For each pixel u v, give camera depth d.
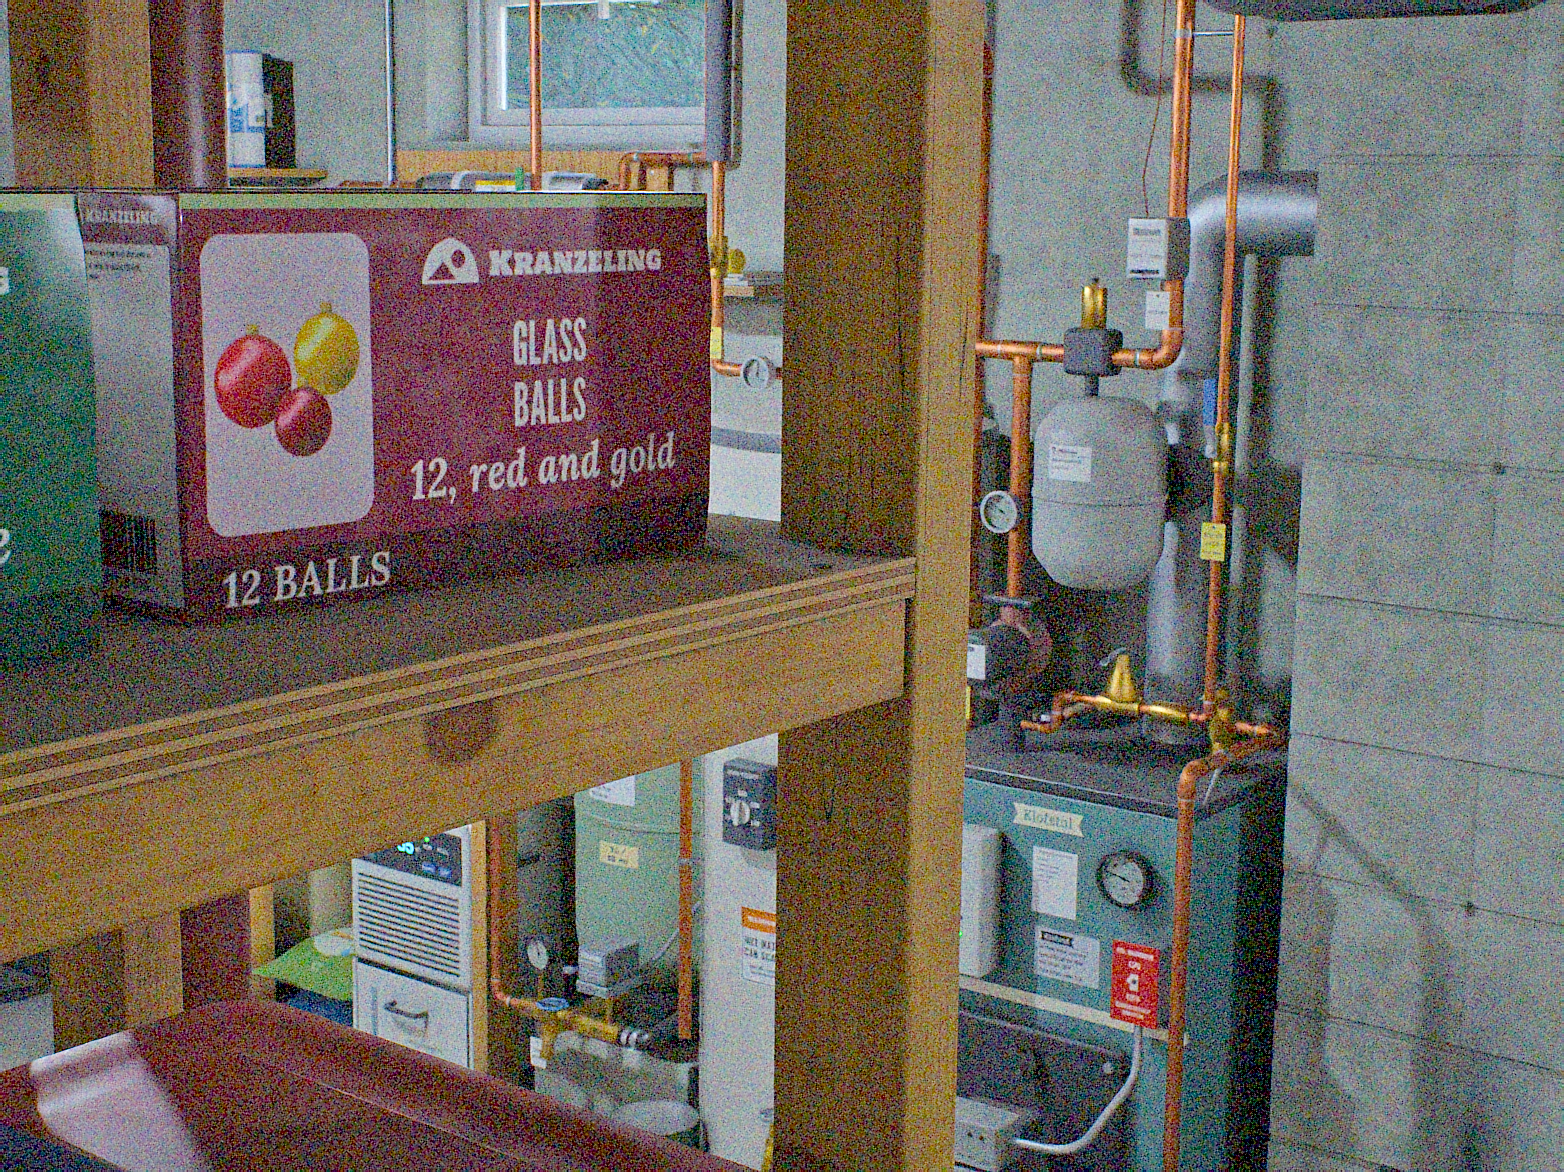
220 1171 0.862
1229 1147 3.496
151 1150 0.880
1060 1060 3.446
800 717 0.800
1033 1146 3.269
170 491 0.689
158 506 0.694
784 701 0.791
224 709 0.593
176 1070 0.958
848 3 0.827
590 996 4.962
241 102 4.945
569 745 0.706
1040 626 3.551
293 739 0.613
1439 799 3.175
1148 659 3.664
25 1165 0.701
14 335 0.616
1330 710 3.255
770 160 4.377
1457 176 3.046
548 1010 4.159
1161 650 3.633
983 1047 3.530
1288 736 3.699
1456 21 3.020
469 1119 0.920
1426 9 2.451
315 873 5.049
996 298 4.111
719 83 3.853
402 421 0.740
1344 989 3.299
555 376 0.788
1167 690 3.634
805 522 0.869
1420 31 3.051
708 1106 4.035
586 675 0.709
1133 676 3.444
